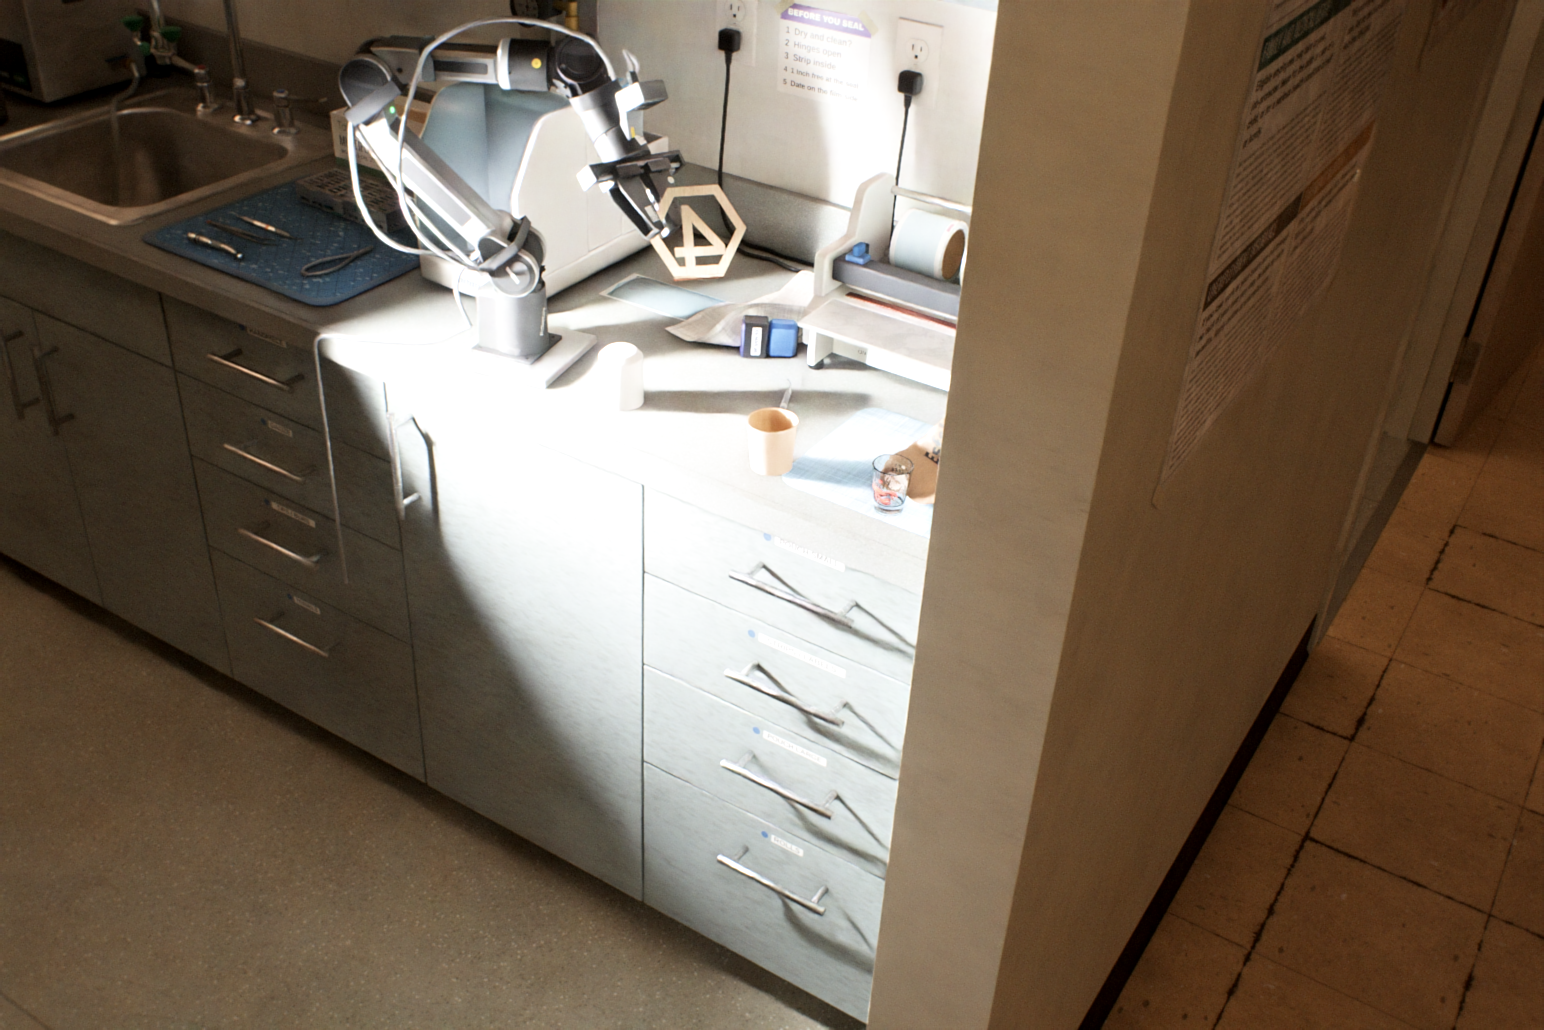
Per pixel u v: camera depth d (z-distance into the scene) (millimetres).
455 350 1984
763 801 2015
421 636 2282
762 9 2171
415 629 2283
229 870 2427
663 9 2264
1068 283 1094
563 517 1978
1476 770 2773
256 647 2570
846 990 2101
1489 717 2903
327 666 2470
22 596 3000
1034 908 1573
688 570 1892
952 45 2036
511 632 2153
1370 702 2924
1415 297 2610
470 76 1784
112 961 2266
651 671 2021
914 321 1980
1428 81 1956
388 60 1770
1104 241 1064
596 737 2155
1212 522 1699
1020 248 1102
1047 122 1047
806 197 2262
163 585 2650
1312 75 1370
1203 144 1141
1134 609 1496
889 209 2114
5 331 2555
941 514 1253
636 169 1767
